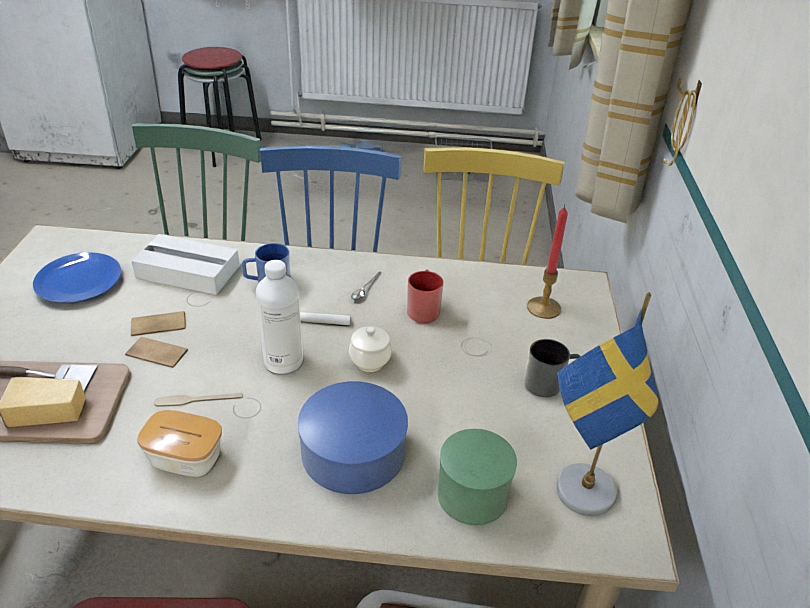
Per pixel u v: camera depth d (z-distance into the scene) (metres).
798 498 0.951
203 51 3.603
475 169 2.081
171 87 3.966
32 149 3.569
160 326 1.537
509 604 1.853
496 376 1.462
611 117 1.657
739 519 1.124
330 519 1.174
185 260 1.659
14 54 3.261
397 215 3.393
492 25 3.503
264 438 1.306
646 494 1.239
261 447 1.289
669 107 1.689
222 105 4.006
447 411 1.379
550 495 1.230
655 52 1.533
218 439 1.226
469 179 3.711
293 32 3.715
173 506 1.180
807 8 1.038
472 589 1.884
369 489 1.217
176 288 1.654
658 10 1.483
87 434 1.274
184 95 3.688
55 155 3.608
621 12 1.593
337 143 3.988
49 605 1.793
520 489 1.238
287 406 1.372
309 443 1.191
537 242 3.254
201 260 1.693
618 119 1.651
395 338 1.544
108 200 3.403
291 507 1.190
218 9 3.674
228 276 1.683
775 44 1.139
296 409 1.367
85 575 1.865
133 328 1.528
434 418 1.363
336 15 3.541
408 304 1.582
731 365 1.212
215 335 1.528
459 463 1.151
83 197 3.417
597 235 2.370
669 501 1.454
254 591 1.853
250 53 3.805
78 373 1.391
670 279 1.578
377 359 1.421
